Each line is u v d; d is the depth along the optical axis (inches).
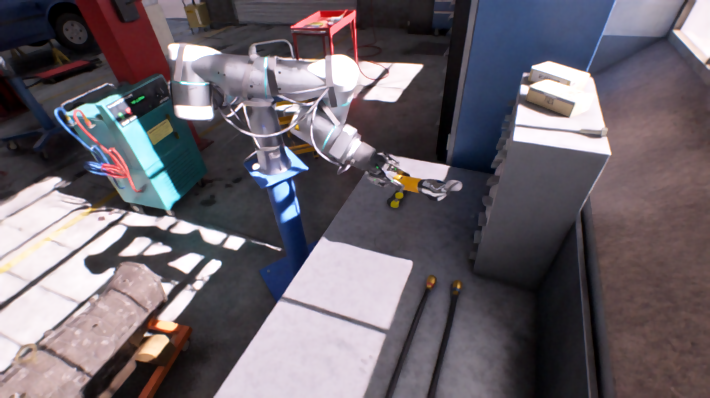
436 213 43.49
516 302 32.95
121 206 106.99
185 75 31.72
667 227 20.92
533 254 30.88
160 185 91.53
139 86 82.67
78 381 47.70
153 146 87.46
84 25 249.05
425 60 190.22
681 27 35.88
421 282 35.57
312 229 92.34
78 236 97.51
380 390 27.78
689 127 25.68
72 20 241.89
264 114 49.14
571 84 29.22
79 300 79.88
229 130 142.02
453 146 51.08
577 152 23.53
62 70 214.88
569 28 36.02
